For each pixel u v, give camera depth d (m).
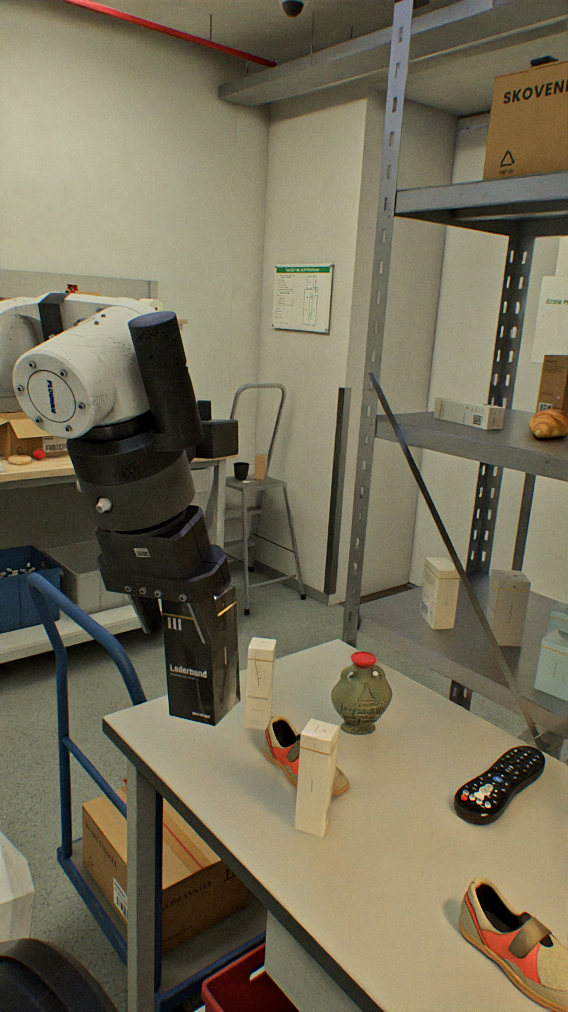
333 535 3.732
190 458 0.626
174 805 0.948
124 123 3.251
